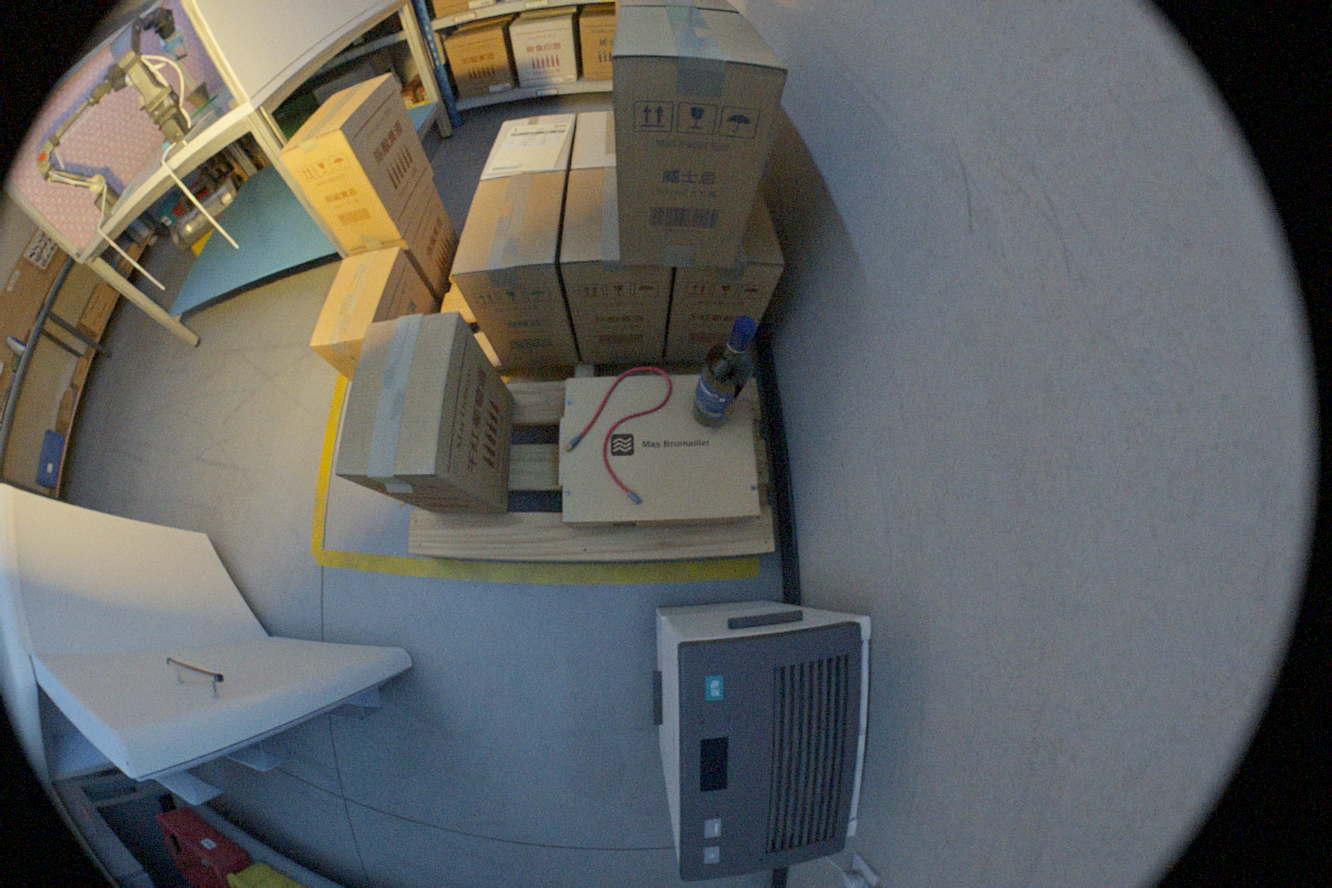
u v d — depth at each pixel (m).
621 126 0.374
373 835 0.667
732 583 0.930
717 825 0.320
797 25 0.501
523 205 0.670
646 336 0.850
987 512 0.320
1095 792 0.090
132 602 0.406
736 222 0.520
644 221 0.526
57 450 0.795
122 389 1.139
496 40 1.133
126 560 0.456
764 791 0.335
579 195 0.676
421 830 0.695
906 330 0.456
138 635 0.369
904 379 0.473
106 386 1.160
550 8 1.171
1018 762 0.192
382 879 0.605
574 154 0.721
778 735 0.360
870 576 0.558
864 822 0.409
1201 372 0.076
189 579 0.666
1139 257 0.112
